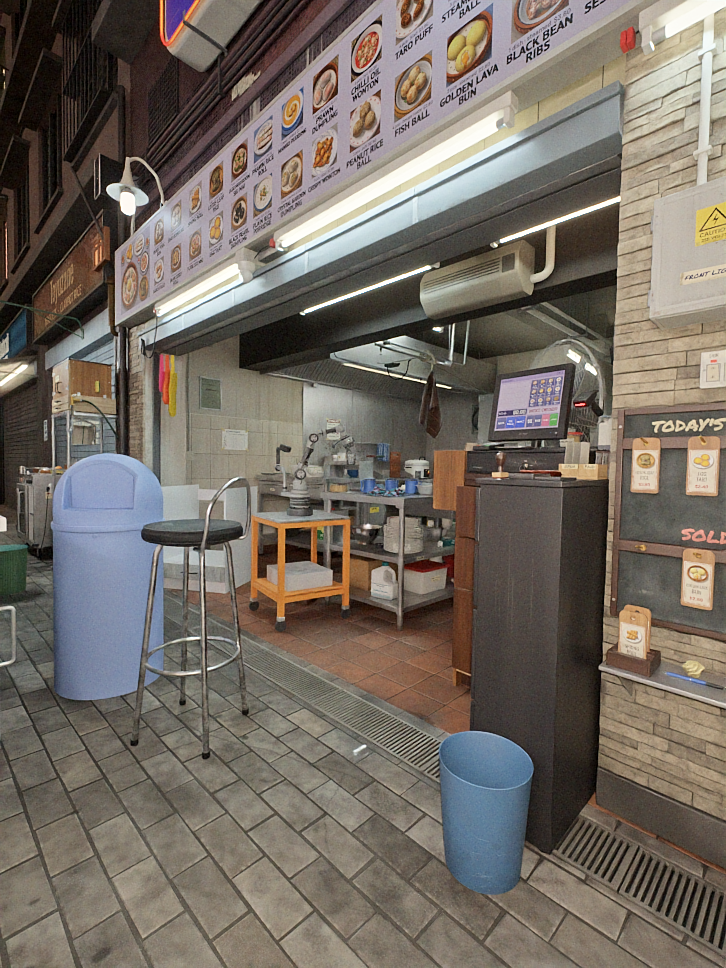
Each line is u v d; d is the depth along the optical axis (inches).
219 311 117.29
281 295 104.60
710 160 47.17
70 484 79.65
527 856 48.20
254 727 70.79
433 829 51.53
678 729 49.89
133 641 80.62
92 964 37.14
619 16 48.33
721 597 46.40
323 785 58.22
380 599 120.02
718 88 46.52
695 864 47.54
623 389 53.13
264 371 196.05
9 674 86.86
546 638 47.21
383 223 77.26
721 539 46.33
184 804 54.60
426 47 65.93
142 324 158.21
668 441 48.61
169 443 165.78
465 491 82.00
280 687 83.67
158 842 49.06
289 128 89.13
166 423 164.73
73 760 62.22
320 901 42.82
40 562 180.60
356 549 123.95
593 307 170.69
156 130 146.78
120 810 53.55
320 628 113.56
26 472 189.97
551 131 57.24
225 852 47.95
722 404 45.86
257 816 53.00
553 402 79.86
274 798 55.82
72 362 159.76
